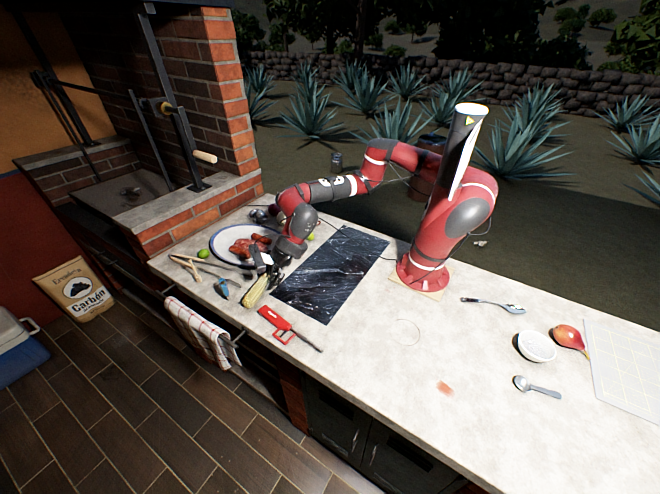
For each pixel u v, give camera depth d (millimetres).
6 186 1520
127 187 1671
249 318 911
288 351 823
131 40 1262
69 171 1607
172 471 1294
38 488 1236
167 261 1119
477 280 1073
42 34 1445
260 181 1521
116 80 1511
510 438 660
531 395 739
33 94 1489
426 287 1005
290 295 989
